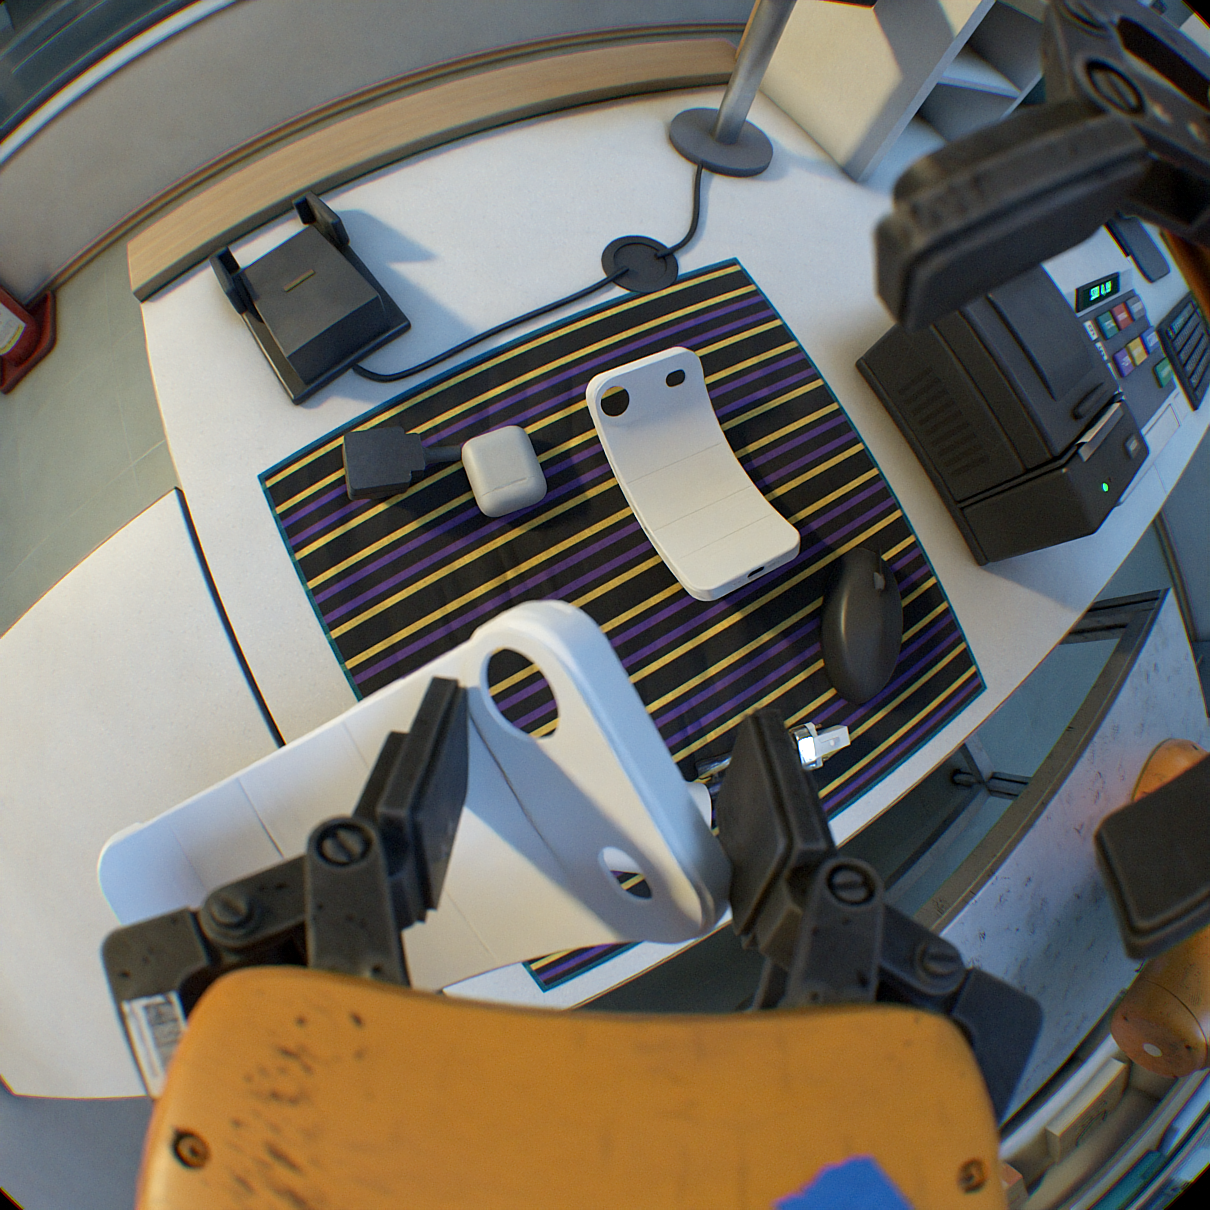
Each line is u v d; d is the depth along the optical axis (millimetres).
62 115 579
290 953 77
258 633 352
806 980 67
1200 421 514
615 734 106
